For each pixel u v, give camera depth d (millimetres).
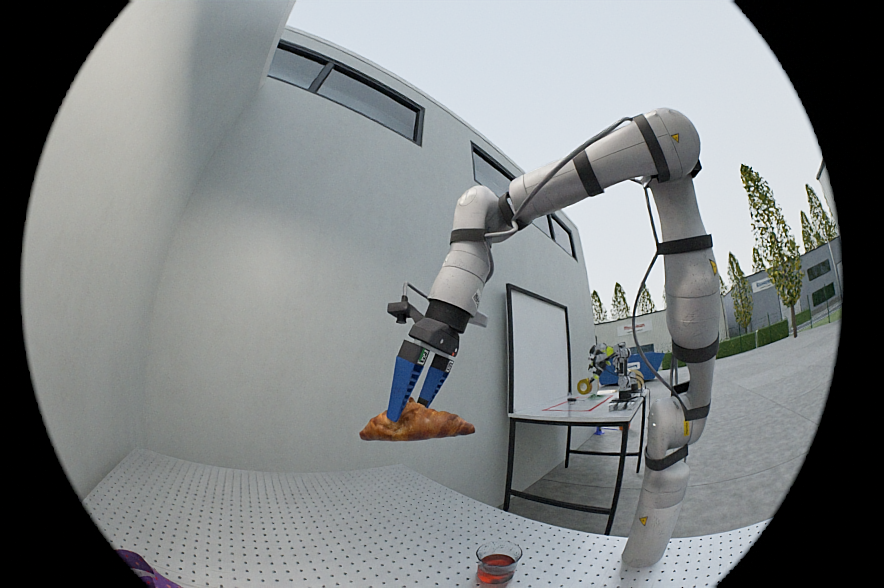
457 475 1352
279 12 550
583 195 289
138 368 451
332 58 1454
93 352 193
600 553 219
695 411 199
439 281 361
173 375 602
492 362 1794
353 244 1297
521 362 1905
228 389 753
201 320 742
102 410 183
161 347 591
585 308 3550
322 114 1315
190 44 226
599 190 268
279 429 843
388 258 1422
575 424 1268
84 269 162
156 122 293
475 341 1725
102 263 235
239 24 368
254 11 381
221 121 756
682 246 213
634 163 215
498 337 1901
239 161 943
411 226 1588
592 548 244
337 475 677
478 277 362
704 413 187
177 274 695
